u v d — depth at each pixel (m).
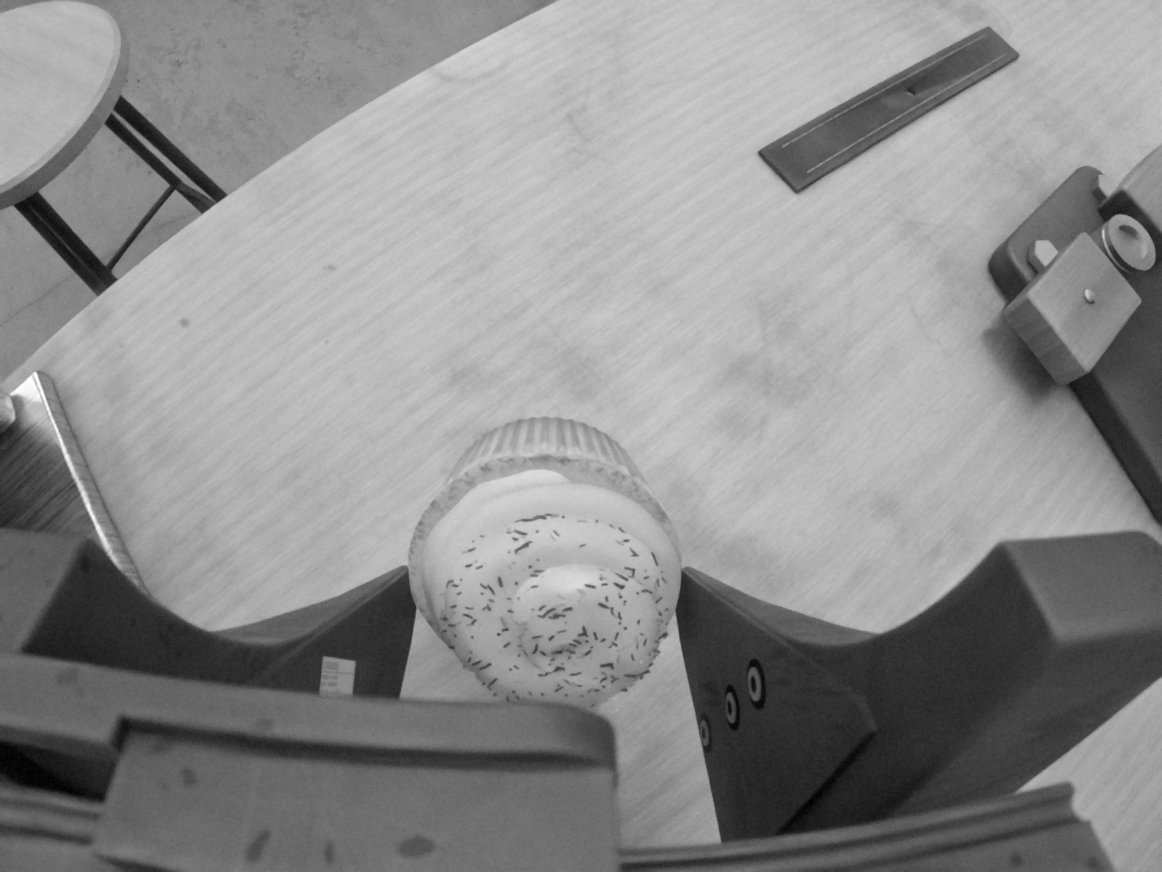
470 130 0.279
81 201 1.312
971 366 0.253
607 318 0.256
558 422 0.161
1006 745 0.051
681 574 0.149
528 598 0.123
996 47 0.300
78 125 0.593
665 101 0.284
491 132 0.279
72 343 0.254
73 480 0.225
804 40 0.297
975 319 0.258
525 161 0.275
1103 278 0.222
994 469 0.242
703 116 0.282
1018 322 0.232
